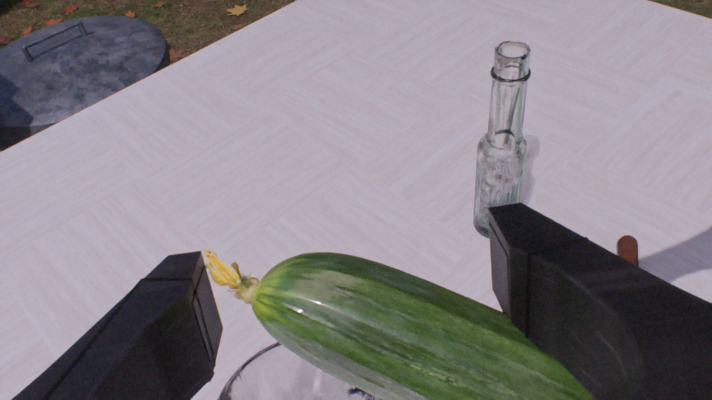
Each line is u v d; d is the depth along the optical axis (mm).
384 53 713
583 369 130
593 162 548
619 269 126
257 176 580
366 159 582
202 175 589
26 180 611
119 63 1223
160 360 136
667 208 501
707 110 583
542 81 643
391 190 549
